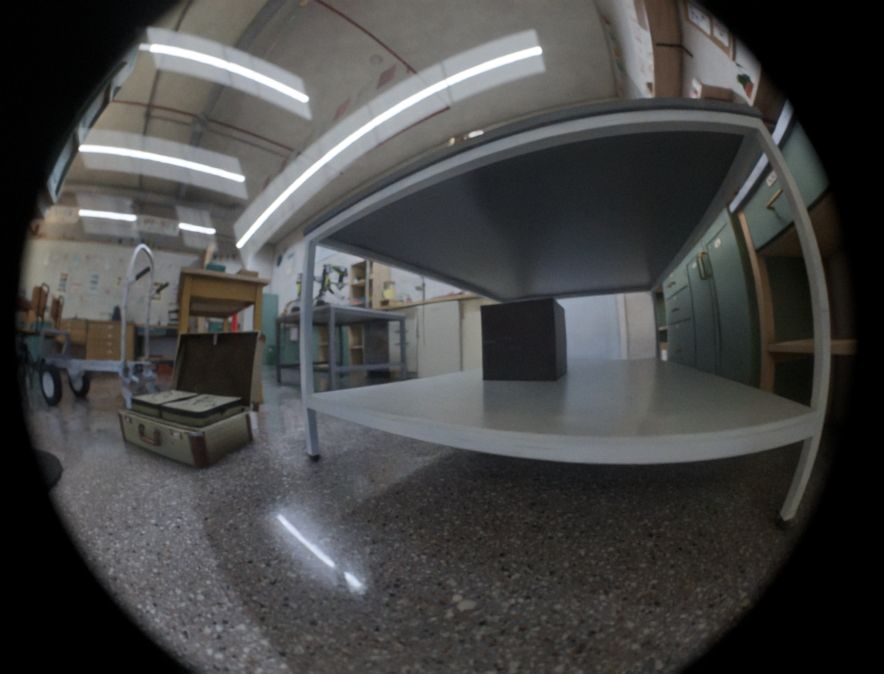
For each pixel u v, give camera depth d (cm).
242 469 58.6
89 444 26.8
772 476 17.6
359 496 55.3
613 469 57.0
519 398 65.3
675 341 137.8
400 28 147.4
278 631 13.0
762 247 34.9
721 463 36.8
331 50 163.2
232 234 582.9
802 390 24.2
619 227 73.3
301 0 78.0
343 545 36.0
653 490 40.7
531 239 91.5
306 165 383.2
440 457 81.9
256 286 155.1
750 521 13.2
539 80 216.9
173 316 320.5
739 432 17.8
